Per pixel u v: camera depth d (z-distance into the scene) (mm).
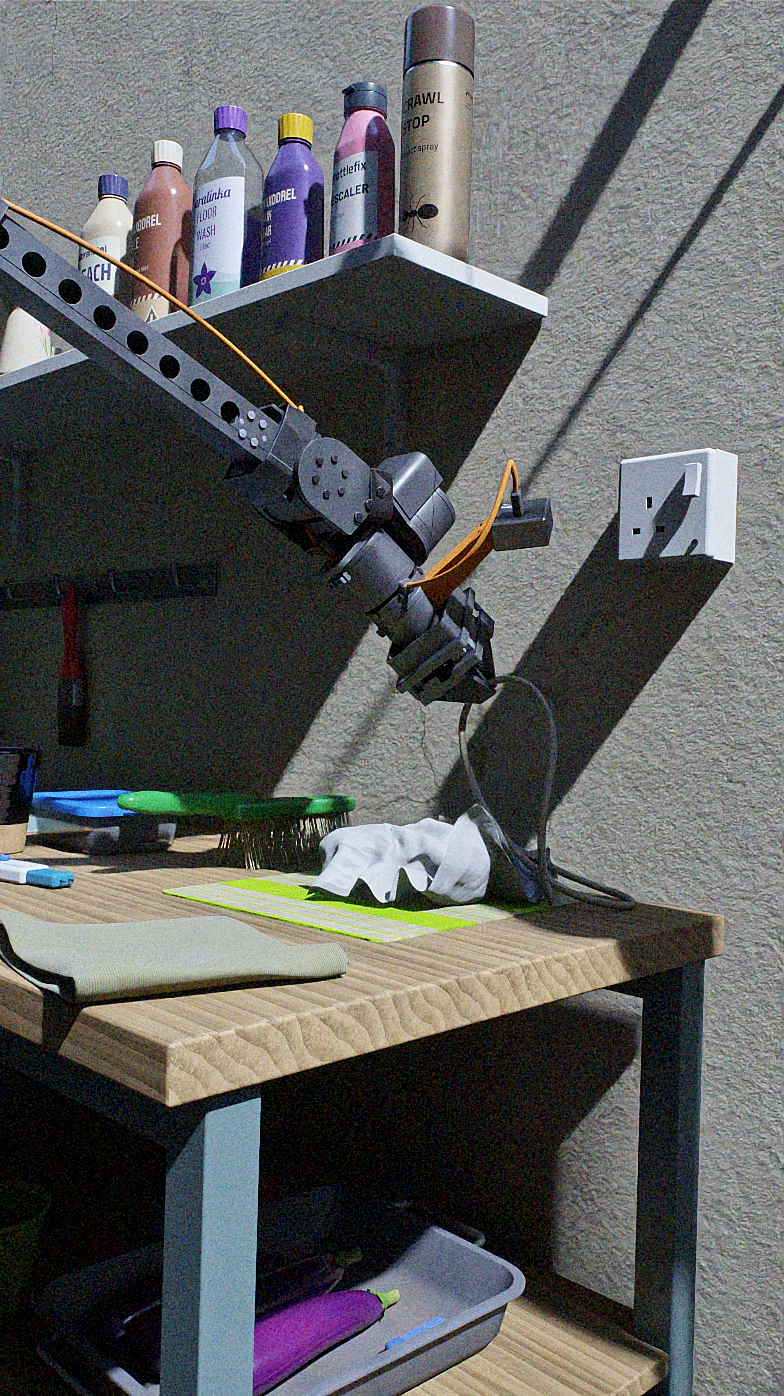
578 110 1044
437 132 1017
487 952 757
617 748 1001
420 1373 828
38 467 1724
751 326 921
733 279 933
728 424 933
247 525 1369
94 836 1225
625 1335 915
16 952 677
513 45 1098
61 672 1621
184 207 1323
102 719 1585
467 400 1130
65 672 1612
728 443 933
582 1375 859
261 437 853
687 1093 898
